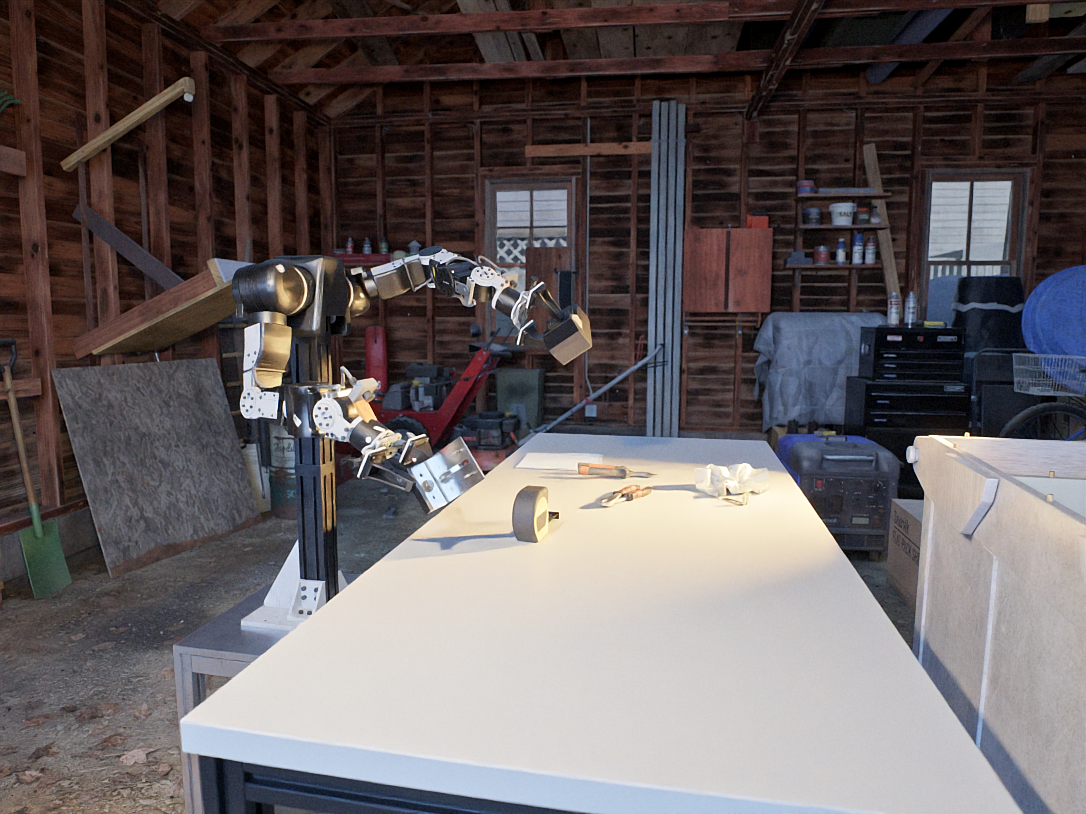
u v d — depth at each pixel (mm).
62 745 1809
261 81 4579
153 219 3698
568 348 1398
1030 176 4877
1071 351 4572
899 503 2884
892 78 5027
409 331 5803
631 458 1891
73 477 3238
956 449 1280
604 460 1864
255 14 4023
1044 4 3359
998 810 527
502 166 5534
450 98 5535
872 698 691
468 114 5436
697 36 4055
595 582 1002
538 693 703
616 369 5578
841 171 5155
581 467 1643
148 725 1911
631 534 1225
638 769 583
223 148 4341
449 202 5632
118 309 3377
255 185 4722
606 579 1013
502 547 1154
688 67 4361
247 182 4453
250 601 1591
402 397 5271
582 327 1405
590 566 1067
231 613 1525
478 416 5158
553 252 5479
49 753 1773
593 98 5371
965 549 1214
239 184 4455
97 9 3185
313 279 1399
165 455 3391
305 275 1377
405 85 5576
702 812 555
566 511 1371
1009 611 1019
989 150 4981
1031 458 1379
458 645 806
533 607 914
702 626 857
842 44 4155
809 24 3419
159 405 3432
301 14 4360
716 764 589
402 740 622
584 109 5298
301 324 1398
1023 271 4956
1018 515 988
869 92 5062
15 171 2761
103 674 2188
